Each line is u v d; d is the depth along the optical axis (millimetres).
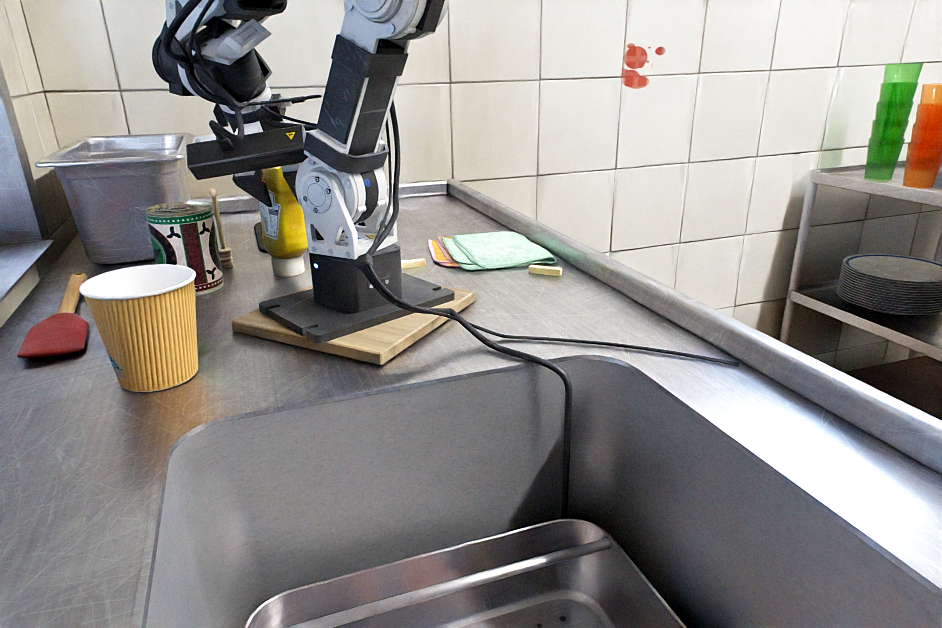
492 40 1345
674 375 587
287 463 565
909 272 1689
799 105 1656
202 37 686
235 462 549
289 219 840
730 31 1521
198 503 531
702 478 531
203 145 690
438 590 577
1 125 915
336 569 615
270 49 1216
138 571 375
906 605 375
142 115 1185
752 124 1629
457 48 1327
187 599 469
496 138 1419
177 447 504
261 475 561
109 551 391
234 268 914
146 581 368
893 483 439
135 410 547
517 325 702
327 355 640
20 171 940
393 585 609
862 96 1711
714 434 511
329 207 654
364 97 613
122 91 1165
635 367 604
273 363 625
